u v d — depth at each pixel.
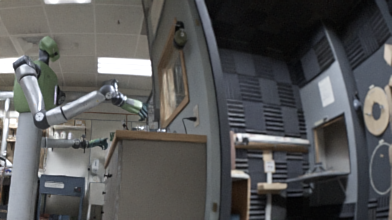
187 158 1.100
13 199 1.437
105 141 1.865
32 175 1.460
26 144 1.482
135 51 3.577
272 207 1.711
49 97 1.537
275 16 1.548
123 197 1.140
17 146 1.508
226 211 0.937
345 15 0.805
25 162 1.462
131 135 1.183
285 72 1.892
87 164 4.774
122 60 3.892
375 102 0.611
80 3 2.758
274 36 1.825
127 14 2.807
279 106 1.890
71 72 4.577
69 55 4.008
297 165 1.697
